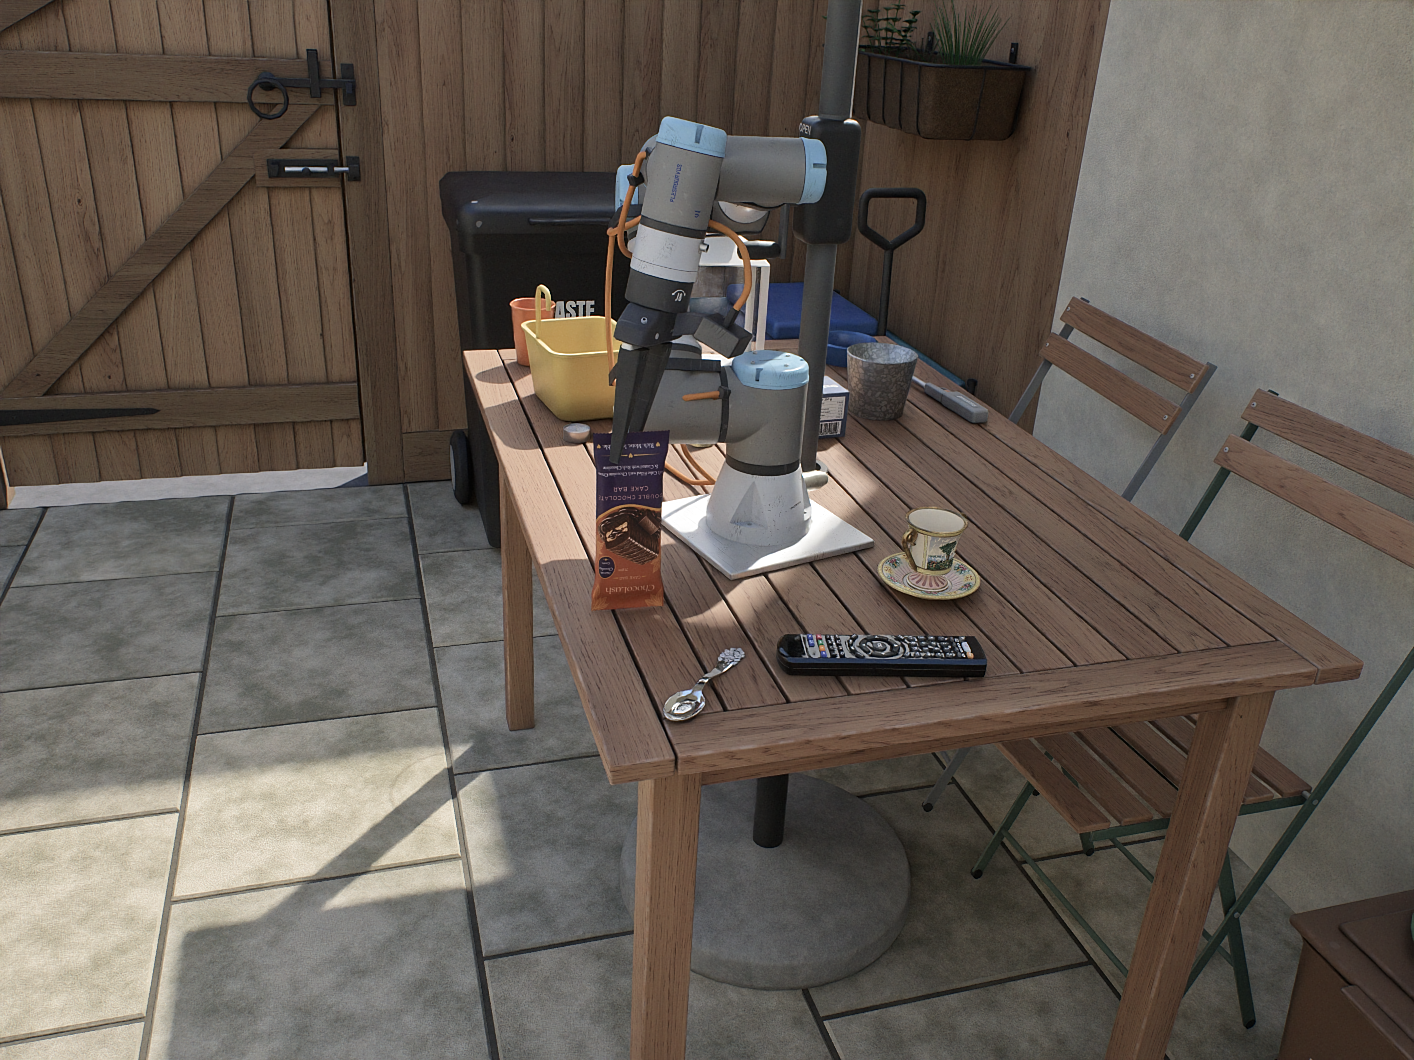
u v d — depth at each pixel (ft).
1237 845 6.710
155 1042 5.200
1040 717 3.654
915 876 6.420
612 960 5.765
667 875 3.708
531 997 5.533
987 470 5.402
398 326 10.227
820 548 4.499
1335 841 6.010
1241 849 6.681
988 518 4.912
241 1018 5.340
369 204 9.731
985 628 4.065
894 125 8.458
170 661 7.963
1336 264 5.721
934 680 3.744
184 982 5.509
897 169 10.150
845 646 3.780
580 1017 5.443
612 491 3.830
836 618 4.075
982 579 4.402
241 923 5.860
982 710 3.599
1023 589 4.345
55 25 8.656
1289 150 5.948
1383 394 5.517
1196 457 6.788
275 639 8.285
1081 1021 5.573
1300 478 5.338
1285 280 6.040
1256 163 6.168
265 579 9.066
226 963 5.624
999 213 8.641
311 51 9.115
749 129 10.392
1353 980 4.223
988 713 3.589
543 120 9.879
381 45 9.259
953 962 5.868
